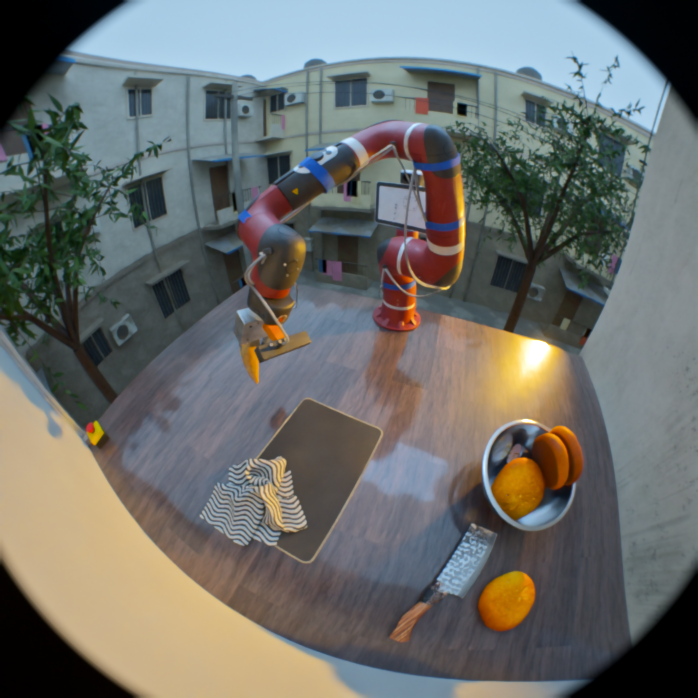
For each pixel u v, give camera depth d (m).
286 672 0.104
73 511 0.139
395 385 0.770
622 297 0.804
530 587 0.230
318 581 0.341
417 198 0.495
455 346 0.920
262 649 0.145
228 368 0.811
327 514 0.466
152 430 0.582
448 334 0.978
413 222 0.752
